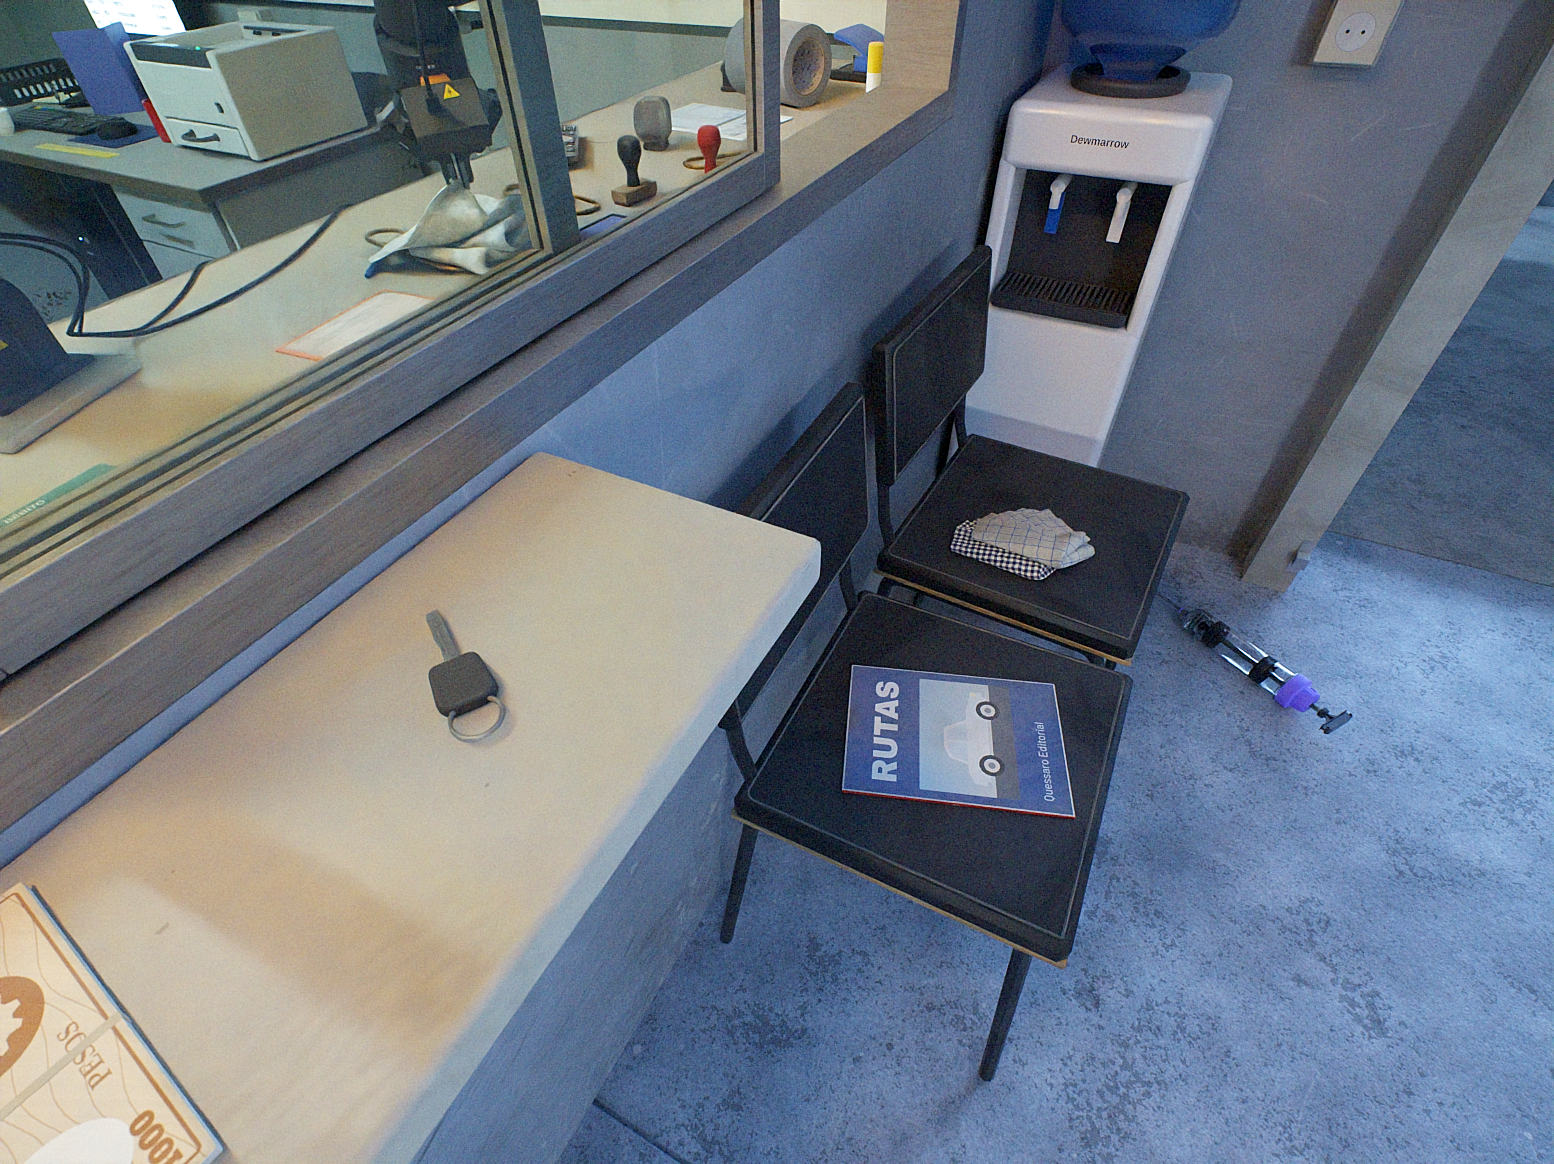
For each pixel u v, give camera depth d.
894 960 1.248
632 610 0.429
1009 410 1.586
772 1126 1.092
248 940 0.305
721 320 0.721
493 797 0.348
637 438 0.661
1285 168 1.388
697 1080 1.135
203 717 0.385
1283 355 1.576
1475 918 1.269
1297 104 1.326
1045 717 0.988
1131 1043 1.154
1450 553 1.892
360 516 0.439
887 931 1.281
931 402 1.181
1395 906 1.287
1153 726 1.556
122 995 0.291
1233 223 1.476
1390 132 1.293
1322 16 1.246
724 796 1.200
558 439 0.570
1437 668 1.640
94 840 0.338
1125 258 1.403
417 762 0.362
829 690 1.034
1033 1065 1.137
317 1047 0.277
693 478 0.774
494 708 0.383
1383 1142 1.059
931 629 1.108
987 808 0.901
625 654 0.406
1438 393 2.411
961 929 1.280
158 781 0.359
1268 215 1.442
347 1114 0.262
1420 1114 1.081
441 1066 0.275
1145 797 1.443
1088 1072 1.128
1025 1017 1.183
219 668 0.394
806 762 0.955
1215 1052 1.142
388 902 0.314
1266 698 1.597
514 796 0.348
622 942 1.018
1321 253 1.441
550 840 0.332
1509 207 1.224
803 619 0.930
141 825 0.343
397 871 0.324
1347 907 1.288
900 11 1.023
